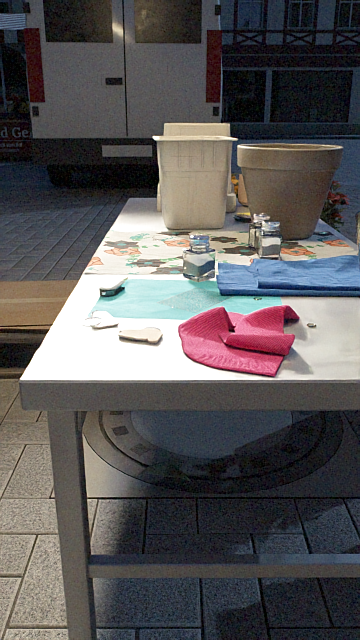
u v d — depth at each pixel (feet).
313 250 3.975
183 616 3.052
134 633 2.961
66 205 17.390
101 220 14.889
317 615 3.057
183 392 2.026
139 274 3.363
